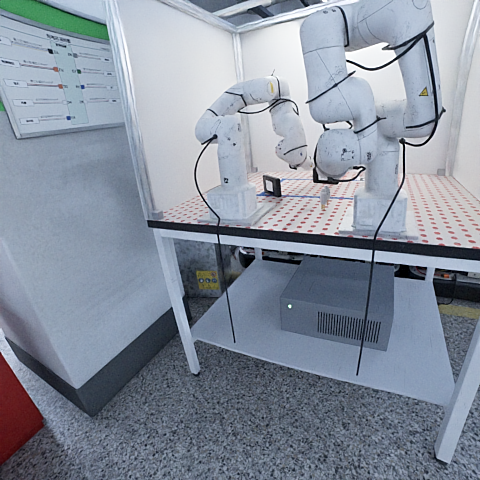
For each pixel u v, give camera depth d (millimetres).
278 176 1350
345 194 949
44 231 825
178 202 1058
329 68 452
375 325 904
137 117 798
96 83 921
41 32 747
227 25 1181
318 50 443
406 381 798
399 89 1070
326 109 487
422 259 571
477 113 815
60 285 887
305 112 1293
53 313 868
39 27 739
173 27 914
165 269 985
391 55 1034
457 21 910
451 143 1033
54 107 803
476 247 505
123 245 1129
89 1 858
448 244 532
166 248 959
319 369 900
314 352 976
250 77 1342
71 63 831
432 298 1150
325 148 519
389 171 589
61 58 802
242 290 1413
